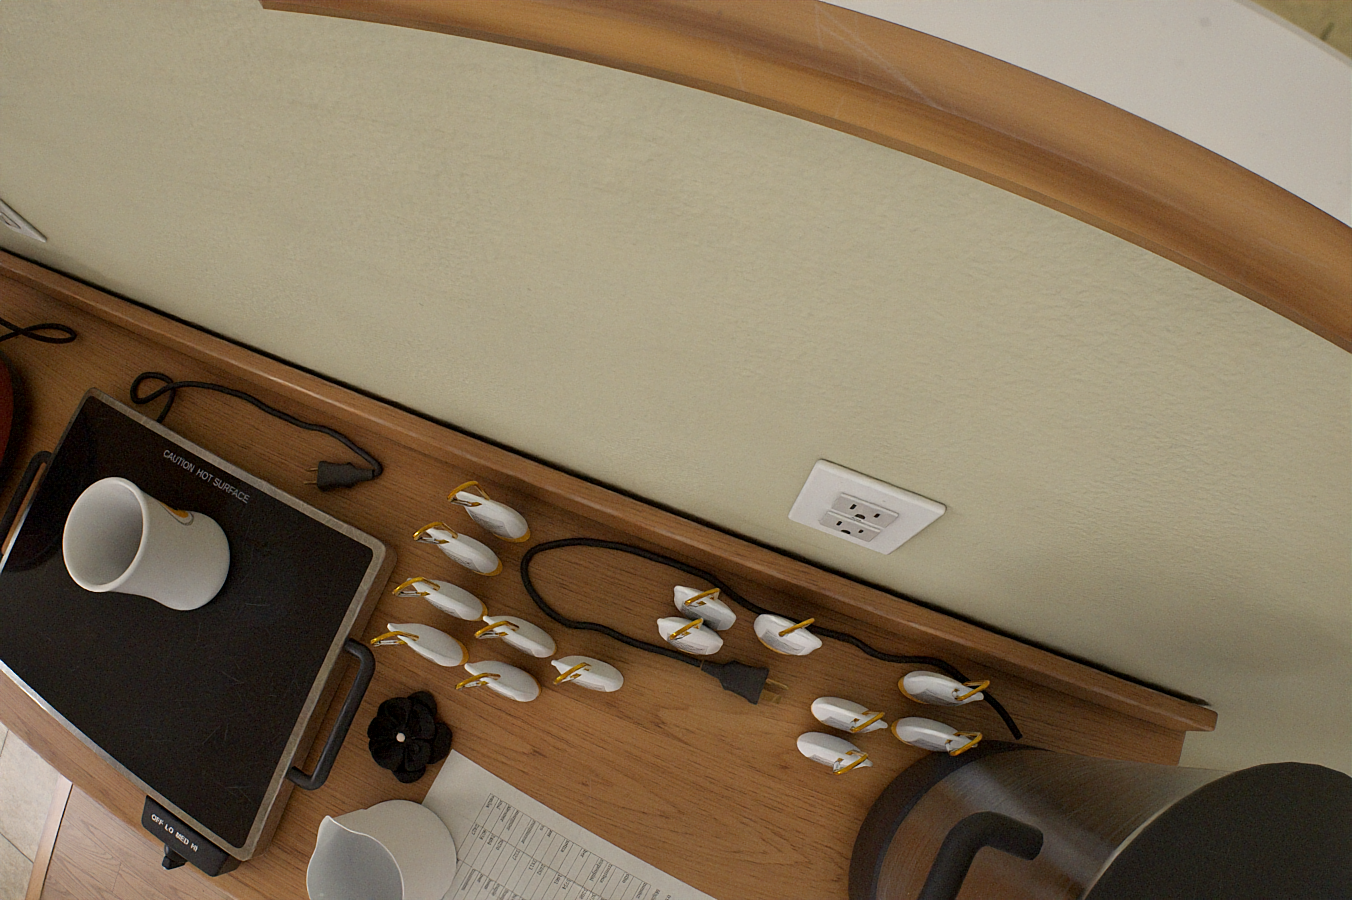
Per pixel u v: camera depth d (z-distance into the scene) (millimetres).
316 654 559
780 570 560
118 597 570
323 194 288
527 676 557
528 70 179
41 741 568
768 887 546
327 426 660
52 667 549
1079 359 205
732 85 137
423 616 610
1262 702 469
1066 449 258
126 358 685
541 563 623
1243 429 198
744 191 197
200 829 515
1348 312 118
